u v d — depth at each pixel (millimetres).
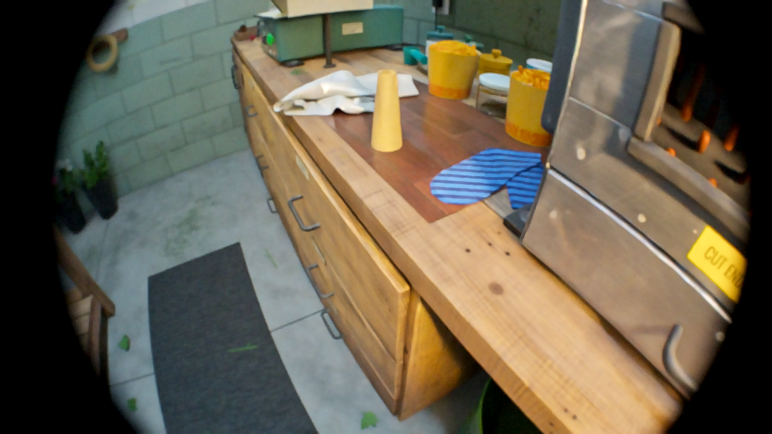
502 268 286
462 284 272
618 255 195
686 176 128
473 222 336
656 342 171
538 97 423
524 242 291
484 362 241
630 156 162
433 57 581
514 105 464
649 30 124
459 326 259
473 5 819
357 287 532
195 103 1807
